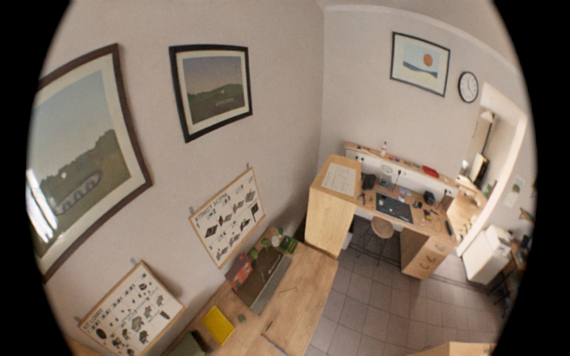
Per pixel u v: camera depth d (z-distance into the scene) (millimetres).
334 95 1600
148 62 251
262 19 572
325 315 1140
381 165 1312
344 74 1417
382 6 785
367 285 1302
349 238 1591
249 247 997
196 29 340
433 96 882
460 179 1956
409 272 1171
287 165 1242
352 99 1493
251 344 522
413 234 1270
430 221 988
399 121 1249
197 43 367
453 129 825
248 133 740
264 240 922
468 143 718
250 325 603
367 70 1245
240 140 702
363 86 1351
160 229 407
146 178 328
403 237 1532
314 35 1119
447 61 612
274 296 741
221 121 555
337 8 1067
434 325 634
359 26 1061
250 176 814
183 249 512
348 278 1419
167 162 401
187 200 504
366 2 827
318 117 1711
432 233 878
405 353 595
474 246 769
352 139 1698
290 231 1749
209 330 543
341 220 793
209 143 547
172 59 304
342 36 1219
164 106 345
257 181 913
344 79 1444
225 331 558
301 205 1891
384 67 1117
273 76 791
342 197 748
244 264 763
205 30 370
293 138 1225
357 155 1516
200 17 331
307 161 1692
